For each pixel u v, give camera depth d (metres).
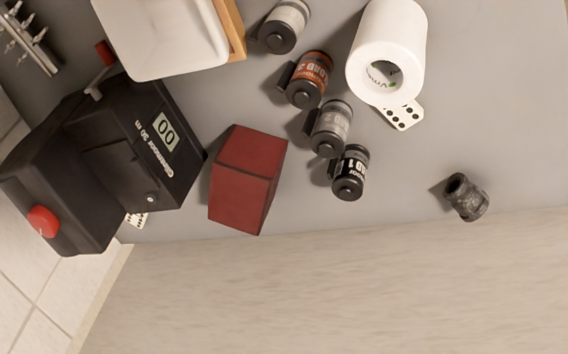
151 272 0.577
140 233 0.577
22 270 0.458
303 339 0.418
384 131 0.377
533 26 0.277
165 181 0.386
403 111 0.347
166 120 0.394
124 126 0.348
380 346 0.382
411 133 0.371
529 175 0.366
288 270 0.490
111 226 0.406
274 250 0.521
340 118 0.351
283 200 0.465
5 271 0.436
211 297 0.504
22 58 0.385
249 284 0.497
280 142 0.404
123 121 0.348
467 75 0.321
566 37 0.274
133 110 0.359
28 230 0.474
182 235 0.554
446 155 0.376
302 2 0.312
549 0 0.260
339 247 0.486
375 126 0.376
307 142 0.405
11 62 0.422
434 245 0.437
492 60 0.306
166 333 0.488
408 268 0.431
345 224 0.467
